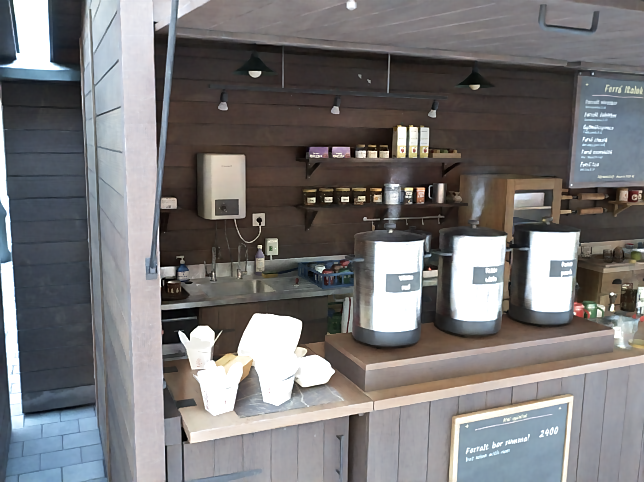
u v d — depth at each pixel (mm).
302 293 3731
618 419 2618
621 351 2609
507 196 4300
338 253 4459
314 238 4365
